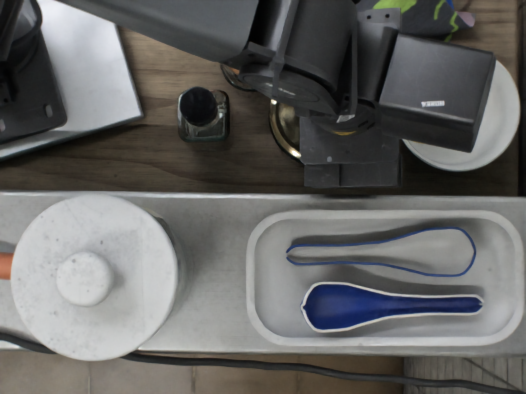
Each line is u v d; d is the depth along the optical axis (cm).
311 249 62.1
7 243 63.2
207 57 41.7
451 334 61.7
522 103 81.5
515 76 77.7
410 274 62.6
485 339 61.4
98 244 48.4
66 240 48.5
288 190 77.3
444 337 61.4
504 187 77.3
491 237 62.5
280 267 62.7
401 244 62.0
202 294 63.0
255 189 77.3
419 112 44.7
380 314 61.3
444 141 47.2
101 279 45.7
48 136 75.9
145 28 38.9
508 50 77.8
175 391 149.9
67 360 150.2
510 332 61.4
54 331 48.4
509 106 73.3
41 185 77.4
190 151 77.5
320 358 150.1
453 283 62.6
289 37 39.4
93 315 48.3
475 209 63.2
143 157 77.5
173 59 77.8
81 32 76.3
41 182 77.4
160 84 77.7
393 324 62.3
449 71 44.4
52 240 48.6
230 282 63.0
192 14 37.7
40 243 48.6
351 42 44.8
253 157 77.4
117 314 48.3
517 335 62.8
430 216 61.8
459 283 62.6
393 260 61.8
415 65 44.9
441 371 117.5
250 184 77.3
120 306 48.3
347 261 61.1
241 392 149.9
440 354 62.8
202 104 62.9
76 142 77.5
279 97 44.7
